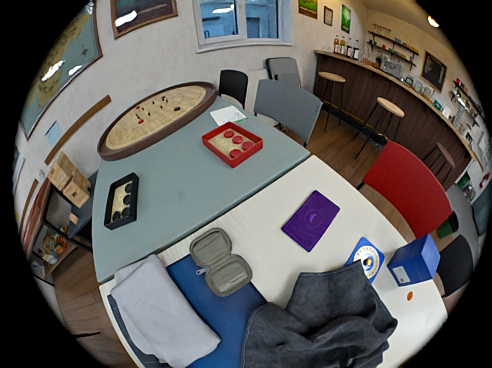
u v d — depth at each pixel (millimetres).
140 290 163
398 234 215
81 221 534
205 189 327
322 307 160
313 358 91
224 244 243
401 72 1380
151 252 235
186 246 246
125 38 410
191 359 91
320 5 841
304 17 969
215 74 1102
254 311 155
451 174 562
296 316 146
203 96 643
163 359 77
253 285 201
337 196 297
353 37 1517
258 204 298
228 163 358
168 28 567
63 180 416
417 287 114
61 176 393
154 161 400
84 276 558
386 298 137
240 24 891
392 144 343
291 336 109
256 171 352
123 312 125
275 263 225
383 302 134
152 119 553
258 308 159
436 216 215
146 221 277
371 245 216
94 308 374
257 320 145
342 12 983
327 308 158
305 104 565
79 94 404
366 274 181
